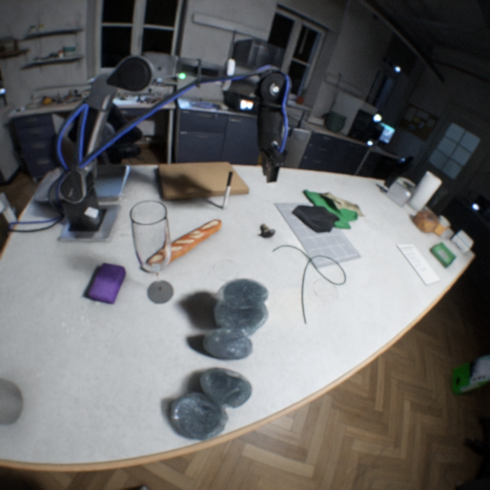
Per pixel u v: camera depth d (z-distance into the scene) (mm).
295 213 721
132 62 241
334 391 1033
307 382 336
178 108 2047
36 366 225
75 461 153
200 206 640
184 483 569
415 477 596
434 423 864
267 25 1884
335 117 2577
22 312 274
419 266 695
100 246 442
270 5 1700
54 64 1361
